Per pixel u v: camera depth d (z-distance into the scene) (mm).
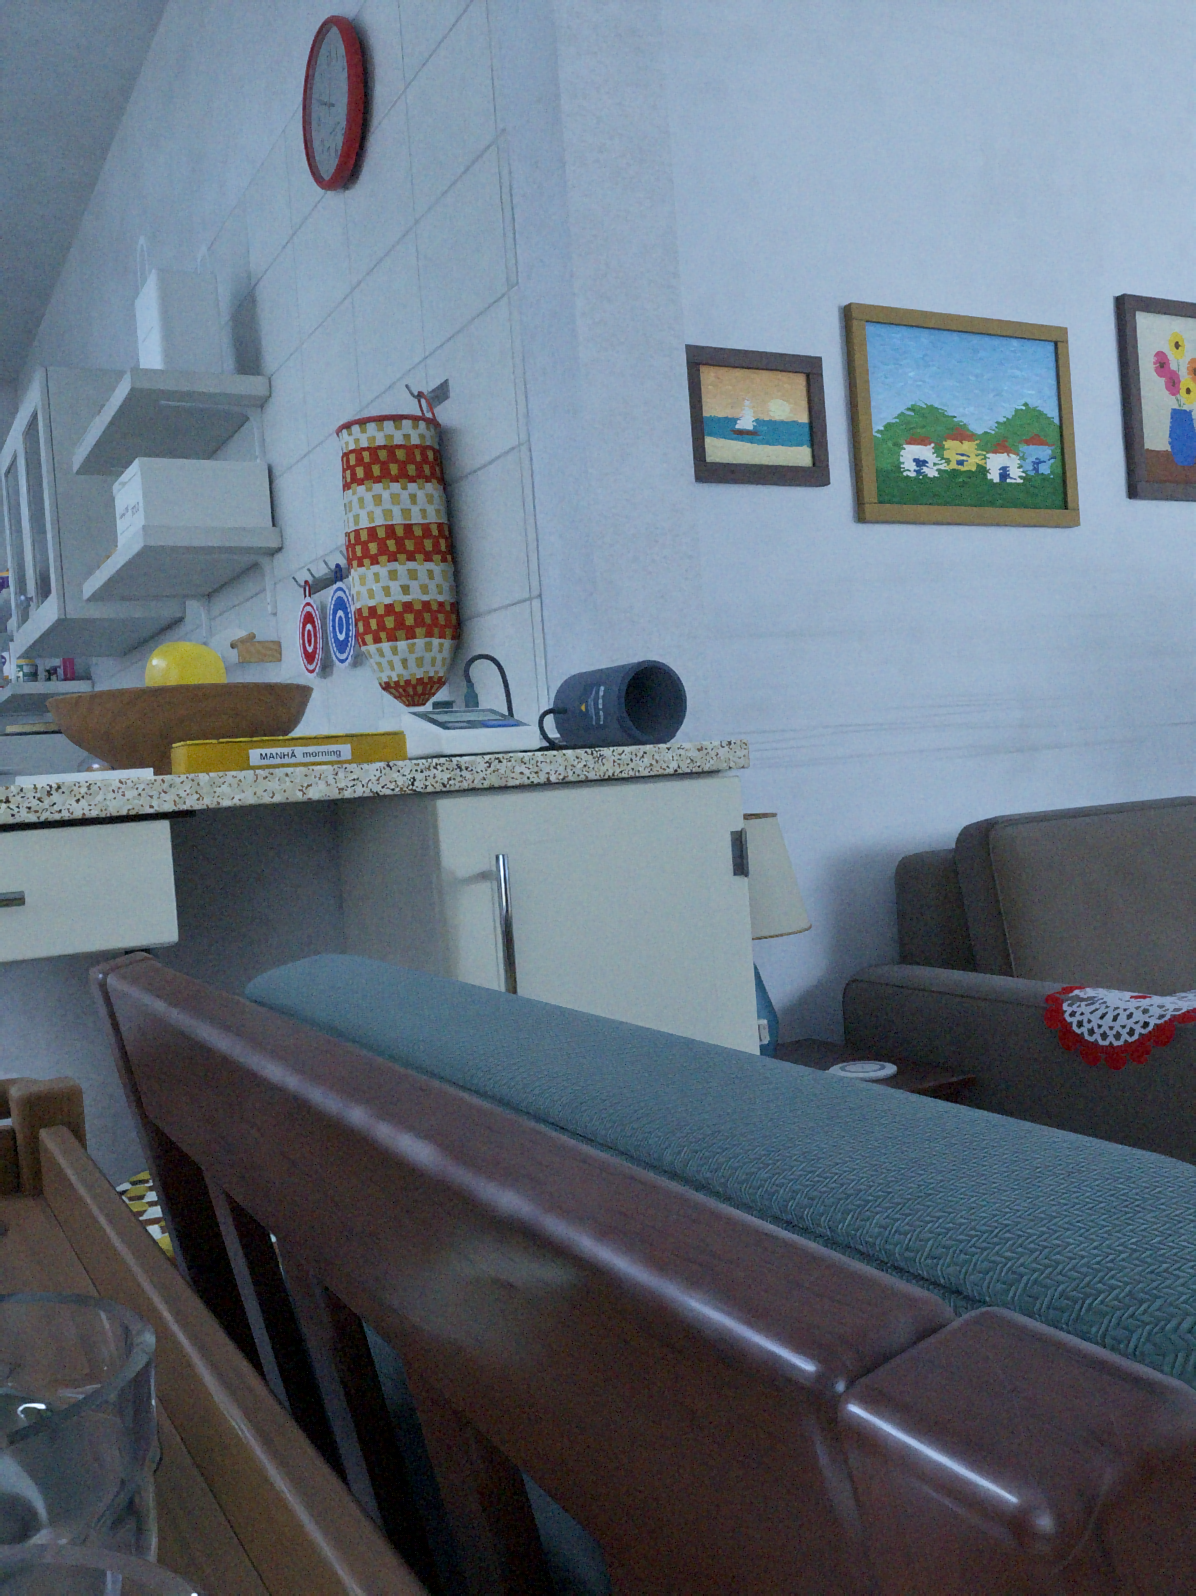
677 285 1769
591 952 1351
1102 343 2795
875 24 2541
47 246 4750
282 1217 419
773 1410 177
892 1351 170
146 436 3069
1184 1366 196
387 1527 451
